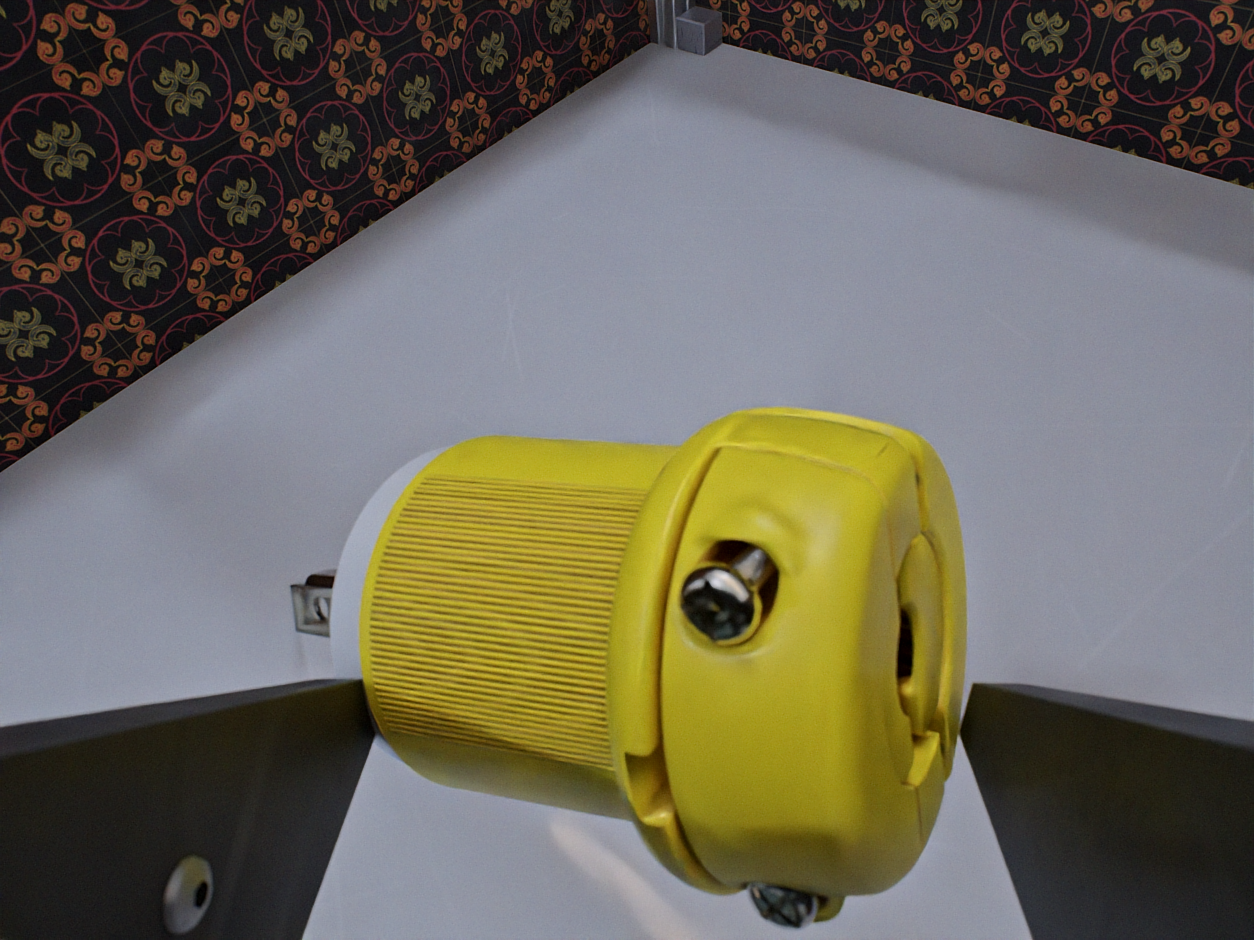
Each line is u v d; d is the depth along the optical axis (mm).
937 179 741
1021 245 673
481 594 100
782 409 102
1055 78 735
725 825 81
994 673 454
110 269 633
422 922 407
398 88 748
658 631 82
